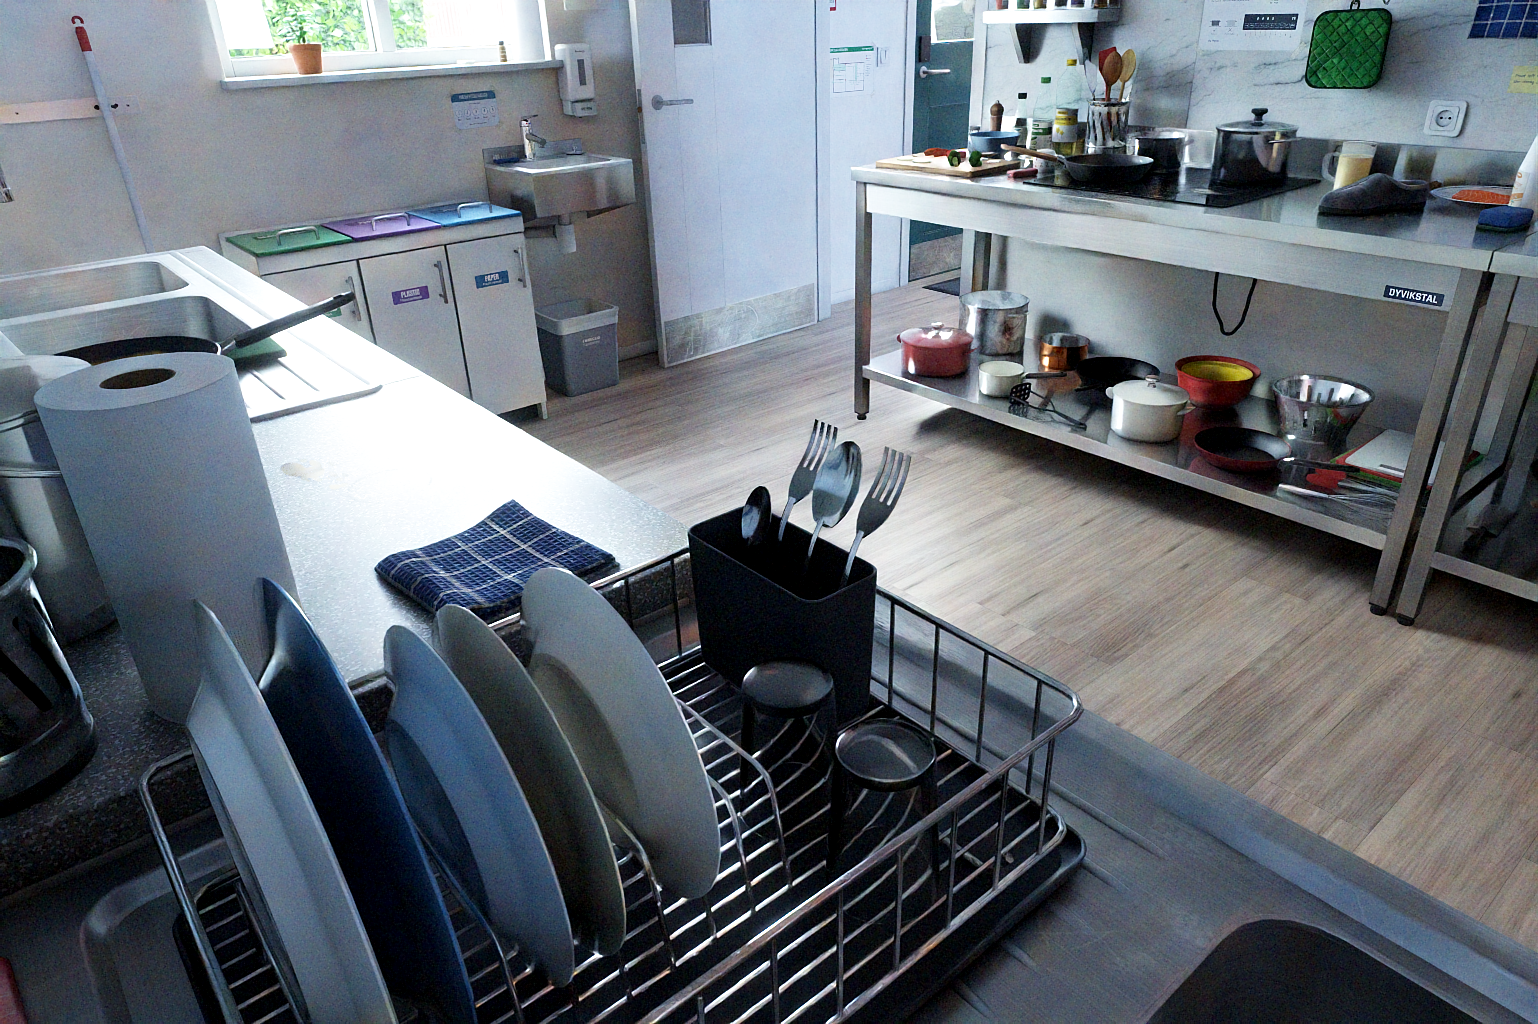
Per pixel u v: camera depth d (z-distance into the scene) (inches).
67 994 21.47
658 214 152.47
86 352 52.37
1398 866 66.76
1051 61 130.89
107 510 24.19
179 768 25.53
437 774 17.56
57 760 24.81
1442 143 100.86
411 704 18.46
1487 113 97.30
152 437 23.68
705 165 155.43
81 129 111.93
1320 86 104.76
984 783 20.12
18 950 22.53
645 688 18.72
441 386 51.22
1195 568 102.01
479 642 18.64
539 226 147.49
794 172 167.96
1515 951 21.40
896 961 20.28
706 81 150.71
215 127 120.06
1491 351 79.76
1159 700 83.14
